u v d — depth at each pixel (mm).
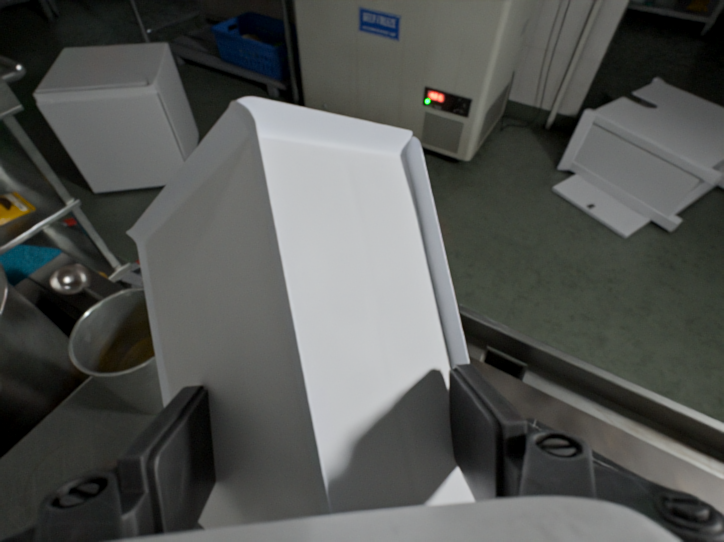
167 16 3346
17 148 2112
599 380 437
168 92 1755
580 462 77
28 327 665
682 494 72
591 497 68
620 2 1819
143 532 82
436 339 133
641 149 1737
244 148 103
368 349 112
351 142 125
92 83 1586
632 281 1620
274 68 2395
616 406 447
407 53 1770
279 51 2312
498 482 92
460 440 118
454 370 123
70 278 1027
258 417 105
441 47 1679
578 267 1662
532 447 83
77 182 1944
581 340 1439
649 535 51
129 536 78
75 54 1750
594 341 1438
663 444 422
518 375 487
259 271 103
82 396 401
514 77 2261
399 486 110
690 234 1802
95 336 367
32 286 1033
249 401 107
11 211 1087
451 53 1675
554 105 2237
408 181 141
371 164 130
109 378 324
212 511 131
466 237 1760
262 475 104
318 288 105
